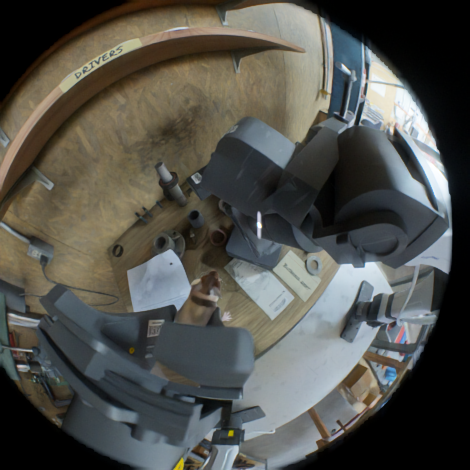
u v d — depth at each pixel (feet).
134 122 0.884
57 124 0.354
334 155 0.176
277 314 0.930
